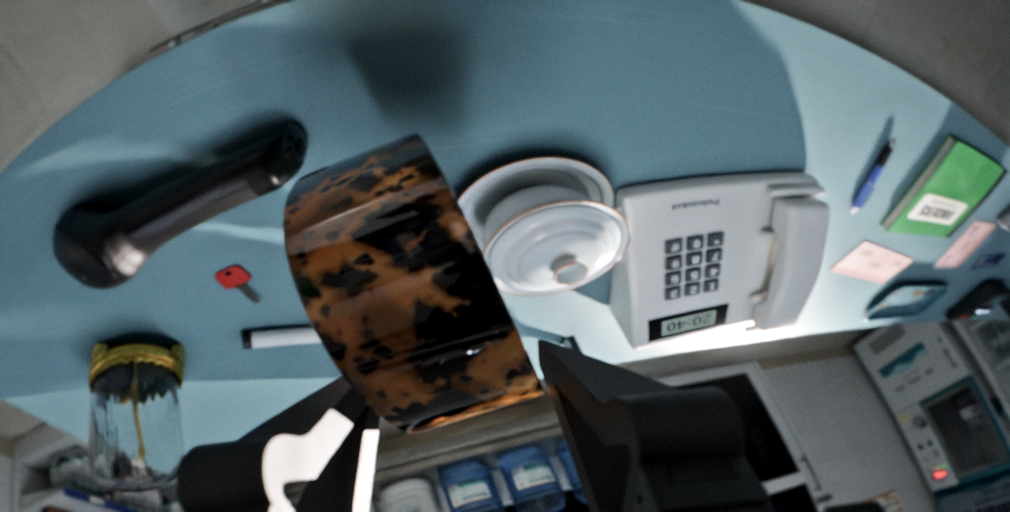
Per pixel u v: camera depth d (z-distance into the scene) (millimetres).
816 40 104
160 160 150
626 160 273
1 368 225
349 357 101
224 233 238
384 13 94
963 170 236
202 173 153
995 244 419
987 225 363
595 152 260
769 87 188
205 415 455
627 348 614
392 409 117
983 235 394
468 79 173
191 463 76
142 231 157
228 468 76
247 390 441
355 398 118
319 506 117
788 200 299
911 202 322
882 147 246
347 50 123
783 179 293
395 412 119
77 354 274
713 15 106
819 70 152
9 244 122
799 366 3092
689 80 189
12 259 138
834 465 2918
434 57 148
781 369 3069
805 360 3110
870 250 447
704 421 78
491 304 96
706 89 198
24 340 219
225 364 384
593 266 302
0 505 1137
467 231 87
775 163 286
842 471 2912
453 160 243
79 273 153
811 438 2952
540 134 234
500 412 2827
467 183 268
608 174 286
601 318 516
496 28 130
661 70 179
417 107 188
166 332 308
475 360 108
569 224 257
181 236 222
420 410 121
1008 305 634
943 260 481
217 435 507
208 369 381
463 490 2345
